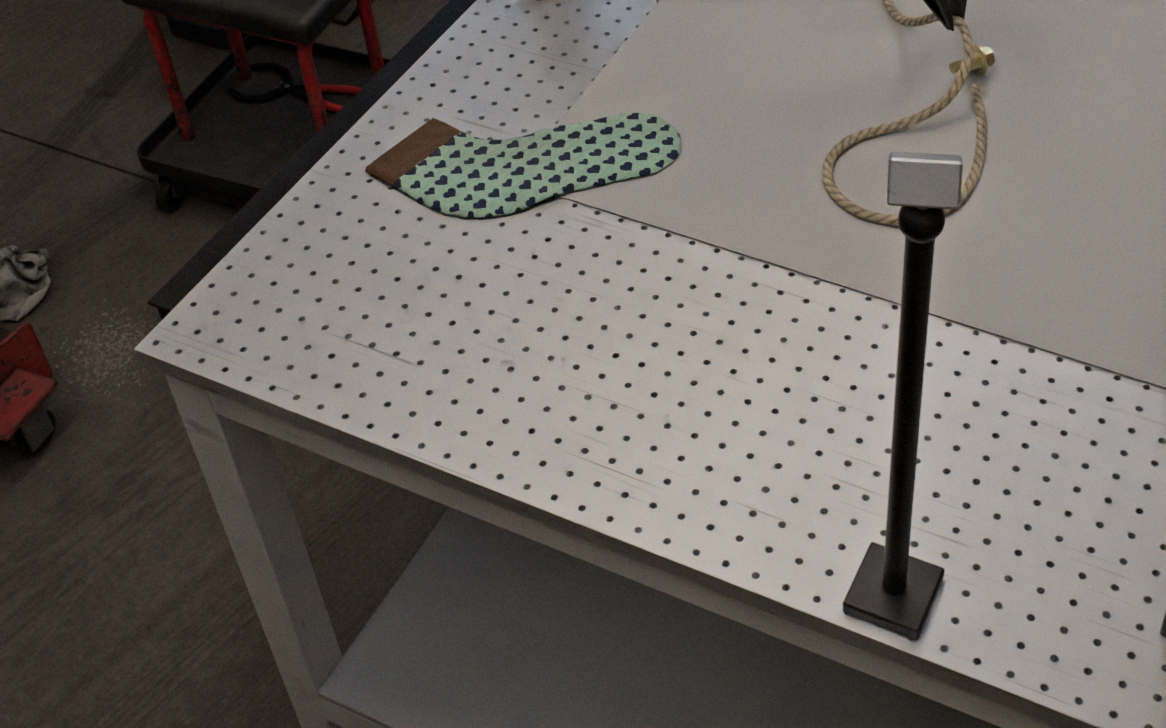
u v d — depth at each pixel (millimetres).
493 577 1836
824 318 1406
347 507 2195
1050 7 1749
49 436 2284
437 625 1789
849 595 1179
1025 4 1754
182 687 1992
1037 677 1140
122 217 2644
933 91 1641
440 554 1860
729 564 1218
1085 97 1630
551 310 1419
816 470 1281
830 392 1342
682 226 1493
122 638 2045
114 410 2331
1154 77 1653
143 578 2113
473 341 1391
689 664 1748
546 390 1348
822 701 1713
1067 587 1195
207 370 1370
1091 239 1473
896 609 1170
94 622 2064
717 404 1334
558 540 1298
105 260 2568
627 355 1376
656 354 1377
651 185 1537
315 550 2143
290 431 1382
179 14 2432
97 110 2858
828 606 1186
